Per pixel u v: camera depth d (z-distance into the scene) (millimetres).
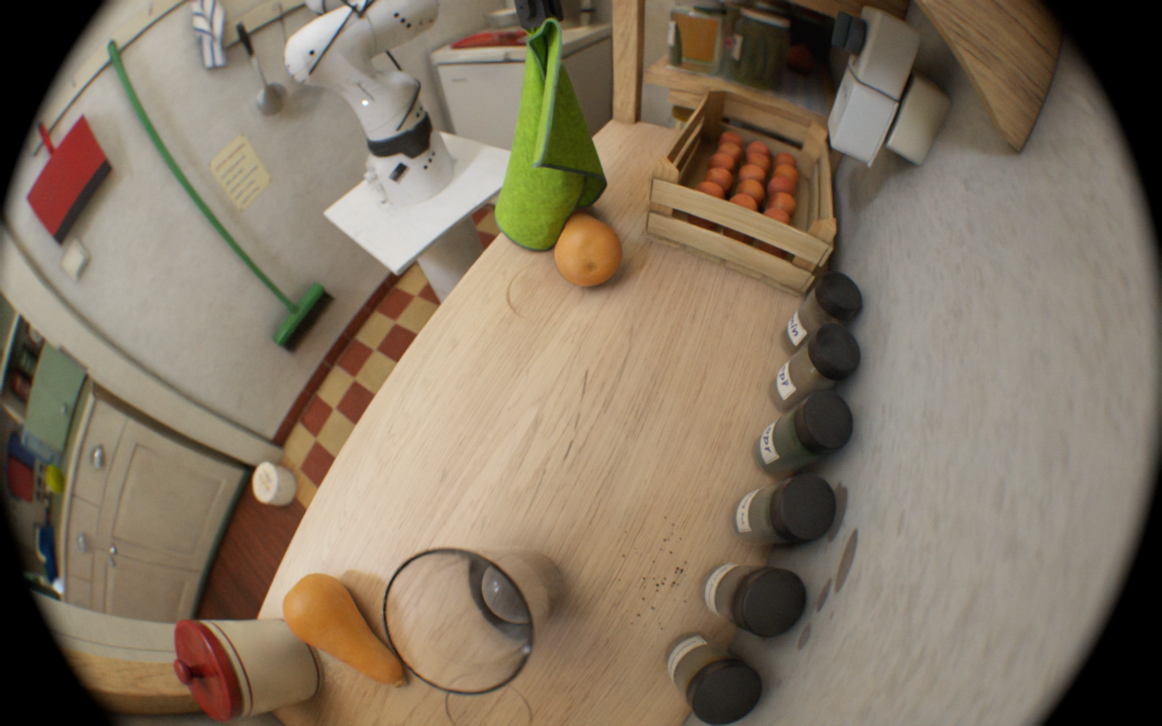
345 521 277
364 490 291
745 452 293
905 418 153
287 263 986
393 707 192
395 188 561
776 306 362
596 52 1101
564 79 253
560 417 318
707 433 303
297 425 1239
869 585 119
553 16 196
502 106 1171
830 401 210
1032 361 62
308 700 180
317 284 1098
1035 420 55
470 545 269
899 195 216
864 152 206
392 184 553
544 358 346
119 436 474
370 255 1342
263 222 832
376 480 296
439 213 573
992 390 86
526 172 319
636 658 219
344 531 272
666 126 1510
